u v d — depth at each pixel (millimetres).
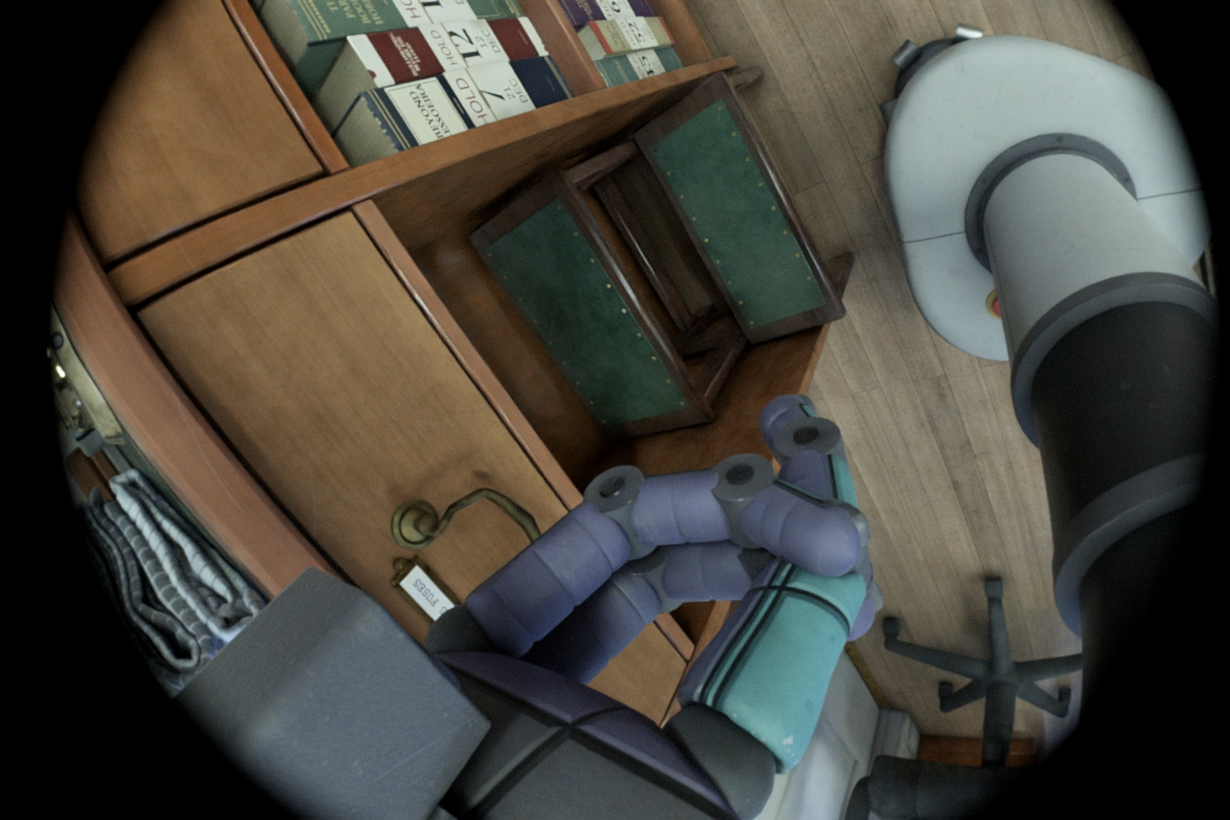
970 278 611
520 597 74
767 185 710
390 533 262
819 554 65
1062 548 206
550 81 512
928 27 689
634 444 809
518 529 320
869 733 1565
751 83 830
